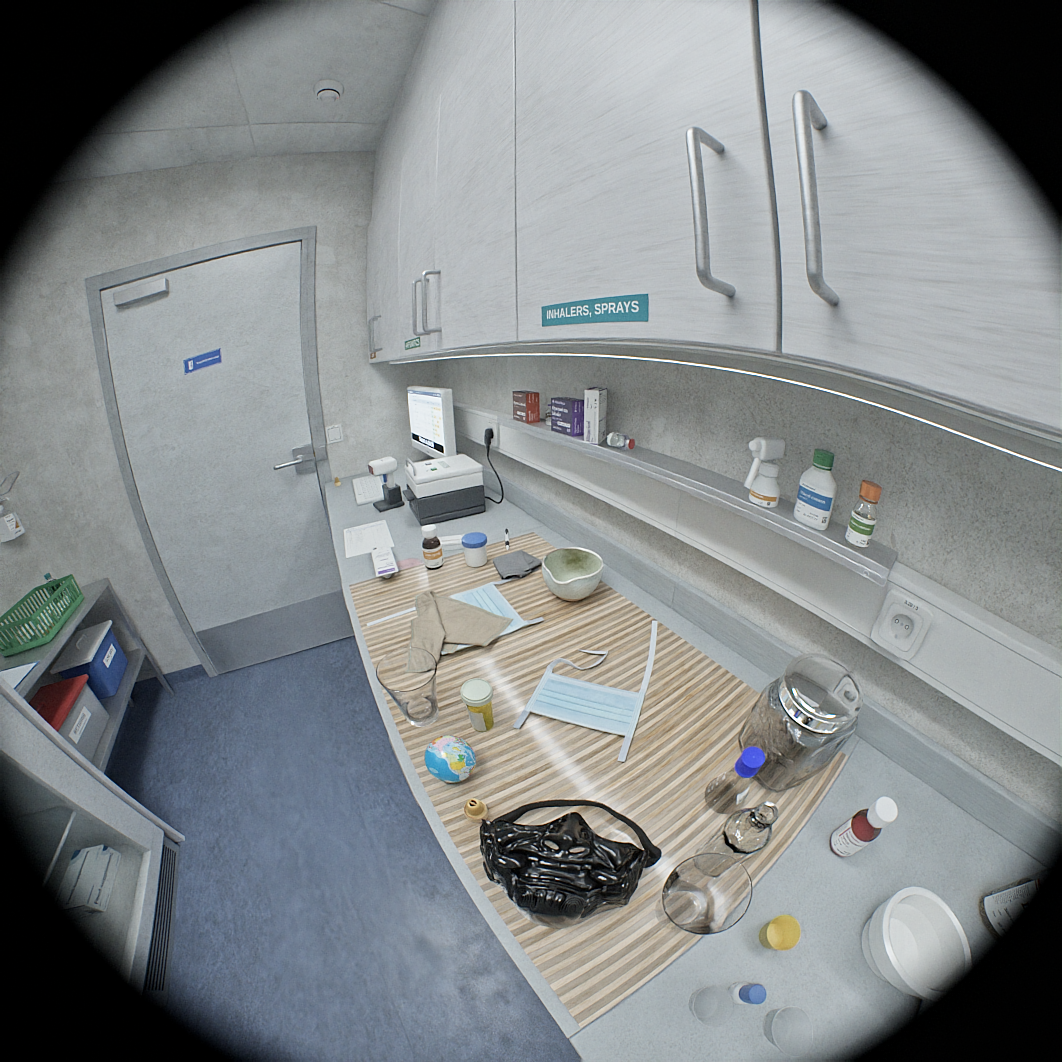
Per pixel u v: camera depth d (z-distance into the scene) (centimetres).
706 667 64.7
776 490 49.6
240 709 142.2
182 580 134.4
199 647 148.3
